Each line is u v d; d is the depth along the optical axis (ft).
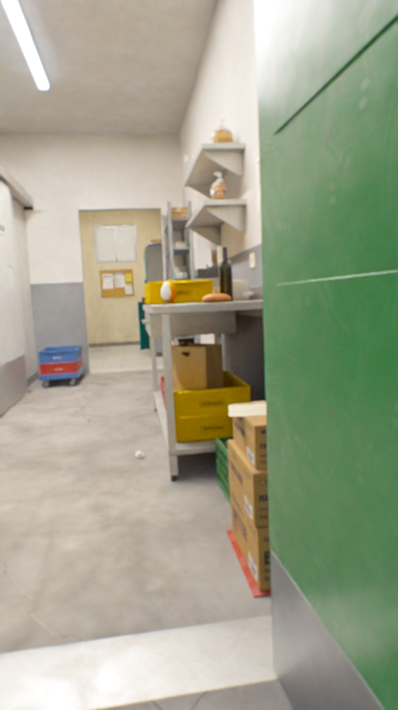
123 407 12.856
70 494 7.083
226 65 10.078
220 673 3.543
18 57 12.461
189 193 16.934
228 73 9.944
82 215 30.417
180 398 7.526
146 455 8.726
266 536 4.449
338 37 2.016
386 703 2.031
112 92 14.779
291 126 2.558
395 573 1.881
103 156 18.436
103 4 10.426
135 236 31.216
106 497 6.911
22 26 10.760
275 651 3.443
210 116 12.180
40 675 3.605
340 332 2.176
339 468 2.278
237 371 10.889
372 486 2.002
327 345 2.310
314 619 2.711
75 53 12.395
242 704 3.282
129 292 31.343
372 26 1.778
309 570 2.742
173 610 4.314
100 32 11.493
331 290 2.231
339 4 1.990
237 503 5.239
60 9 10.531
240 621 4.118
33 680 3.559
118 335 31.649
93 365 22.109
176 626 4.100
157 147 18.692
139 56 12.697
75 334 19.074
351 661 2.316
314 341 2.447
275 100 2.723
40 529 6.011
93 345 31.485
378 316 1.872
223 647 3.806
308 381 2.552
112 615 4.284
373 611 2.065
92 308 31.194
